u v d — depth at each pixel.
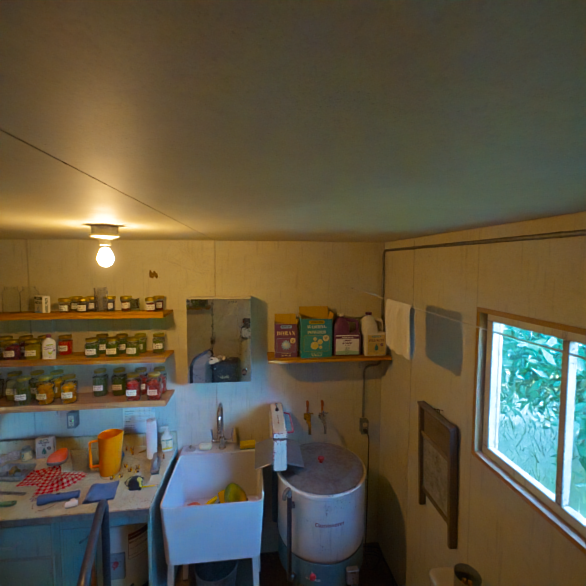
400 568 2.120
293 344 2.187
